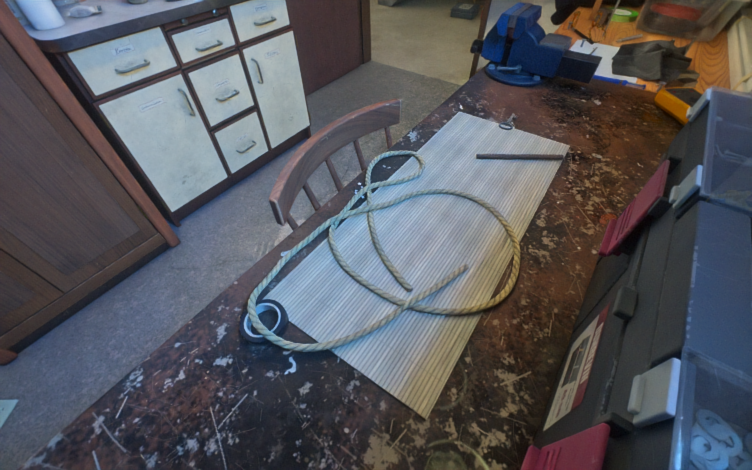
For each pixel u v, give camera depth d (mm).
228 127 1496
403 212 509
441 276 430
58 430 978
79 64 987
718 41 1092
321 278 428
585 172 583
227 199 1654
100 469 295
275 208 474
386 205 507
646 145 640
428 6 3920
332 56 2420
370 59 2825
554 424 267
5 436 967
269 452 304
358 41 2585
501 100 761
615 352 200
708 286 160
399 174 572
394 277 429
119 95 1104
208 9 1190
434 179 563
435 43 3108
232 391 339
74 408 1018
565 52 772
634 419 137
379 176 574
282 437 312
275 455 303
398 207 517
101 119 1105
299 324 385
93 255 1174
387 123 688
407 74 2646
